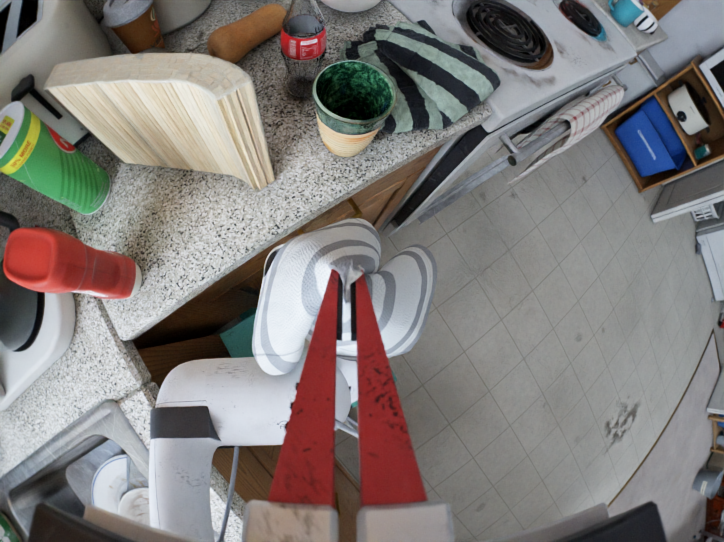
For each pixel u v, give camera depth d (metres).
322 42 0.294
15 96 0.173
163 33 0.365
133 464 0.413
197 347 0.652
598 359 1.392
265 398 0.228
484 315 1.332
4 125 0.155
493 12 0.466
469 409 1.264
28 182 0.203
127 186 0.336
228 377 0.235
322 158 0.374
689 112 1.023
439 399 1.254
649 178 1.614
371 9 0.426
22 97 0.181
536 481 1.252
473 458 1.233
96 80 0.171
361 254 0.149
